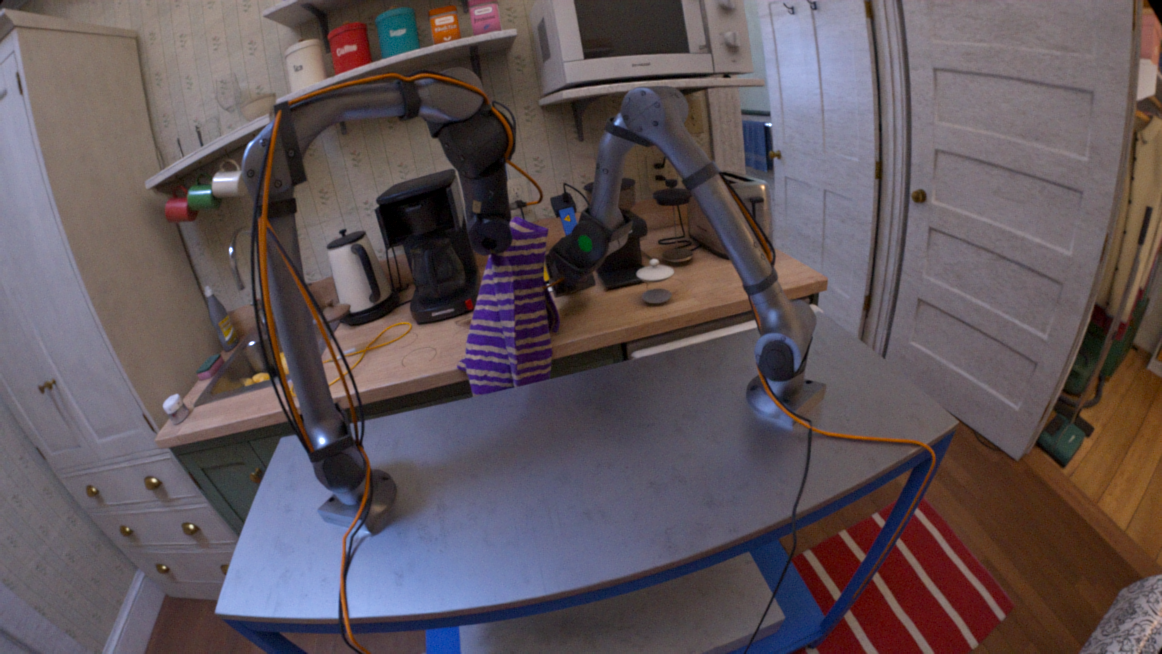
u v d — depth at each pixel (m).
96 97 0.551
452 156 0.494
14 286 0.485
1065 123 0.648
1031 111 0.757
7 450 0.566
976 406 1.343
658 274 0.875
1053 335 0.916
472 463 0.592
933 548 1.017
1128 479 0.735
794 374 0.517
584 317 0.921
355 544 0.476
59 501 0.754
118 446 0.786
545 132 1.206
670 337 0.927
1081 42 0.466
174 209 0.856
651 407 0.641
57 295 0.557
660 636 0.863
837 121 1.771
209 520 0.977
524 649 0.877
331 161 1.097
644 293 0.941
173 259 0.979
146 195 0.835
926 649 0.741
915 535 1.090
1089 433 1.003
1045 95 0.678
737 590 0.927
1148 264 0.708
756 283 0.527
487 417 0.679
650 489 0.508
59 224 0.494
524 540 0.468
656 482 0.515
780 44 1.950
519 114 1.165
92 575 0.788
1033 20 0.583
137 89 0.719
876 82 1.418
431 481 0.569
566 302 0.997
